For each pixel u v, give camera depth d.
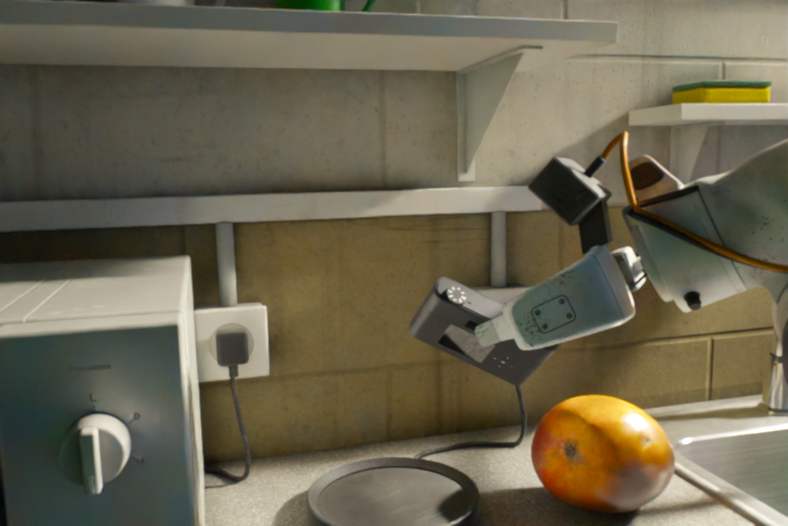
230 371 0.804
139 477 0.445
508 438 0.935
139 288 0.553
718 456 0.929
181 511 0.455
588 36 0.700
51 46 0.664
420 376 0.937
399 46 0.707
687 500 0.753
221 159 0.834
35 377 0.421
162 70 0.804
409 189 0.890
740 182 0.485
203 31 0.610
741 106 0.886
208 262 0.845
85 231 0.804
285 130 0.849
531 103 0.929
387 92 0.876
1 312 0.467
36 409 0.424
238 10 0.610
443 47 0.718
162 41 0.652
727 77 1.003
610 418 0.696
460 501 0.728
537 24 0.684
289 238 0.867
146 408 0.441
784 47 1.021
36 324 0.436
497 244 0.917
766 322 1.076
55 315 0.453
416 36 0.655
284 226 0.864
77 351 0.426
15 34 0.605
